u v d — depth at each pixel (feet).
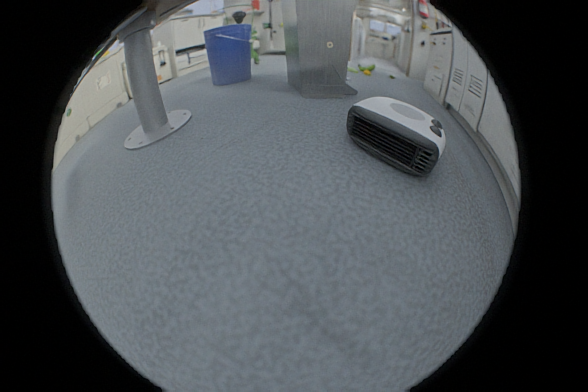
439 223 0.879
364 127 1.296
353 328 0.557
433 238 0.813
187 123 1.871
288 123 1.732
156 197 1.057
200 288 0.678
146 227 0.885
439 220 0.895
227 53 2.674
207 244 0.838
